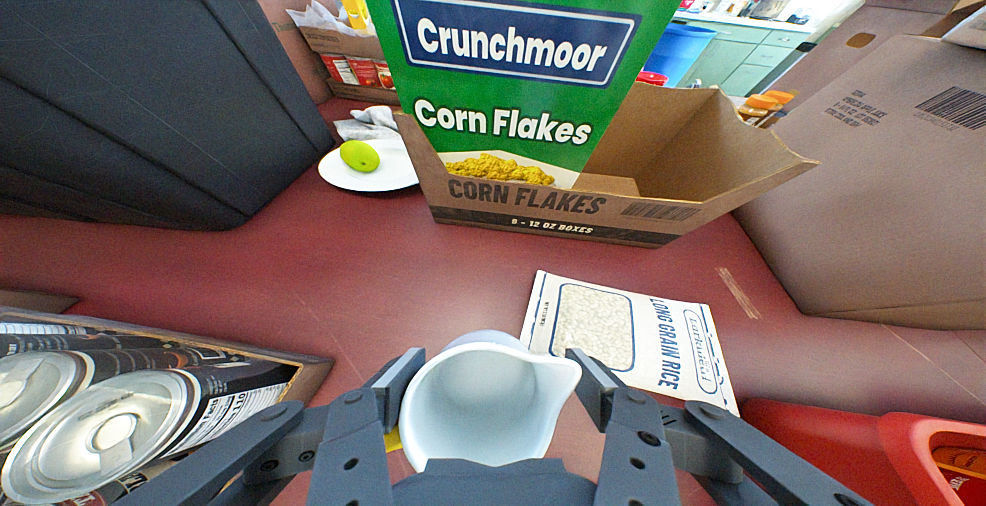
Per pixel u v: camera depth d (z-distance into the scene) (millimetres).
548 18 130
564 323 237
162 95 228
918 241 233
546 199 273
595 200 264
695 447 56
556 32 135
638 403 63
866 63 298
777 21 2511
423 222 366
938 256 221
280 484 54
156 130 226
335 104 613
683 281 330
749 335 285
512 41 142
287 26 487
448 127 205
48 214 289
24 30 157
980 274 200
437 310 276
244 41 282
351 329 256
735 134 269
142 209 258
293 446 56
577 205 277
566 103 173
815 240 309
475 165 246
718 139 291
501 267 322
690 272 341
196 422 128
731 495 51
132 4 200
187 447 131
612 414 59
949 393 259
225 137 288
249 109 308
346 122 547
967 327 275
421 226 360
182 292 268
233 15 266
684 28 1880
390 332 257
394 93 596
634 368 216
